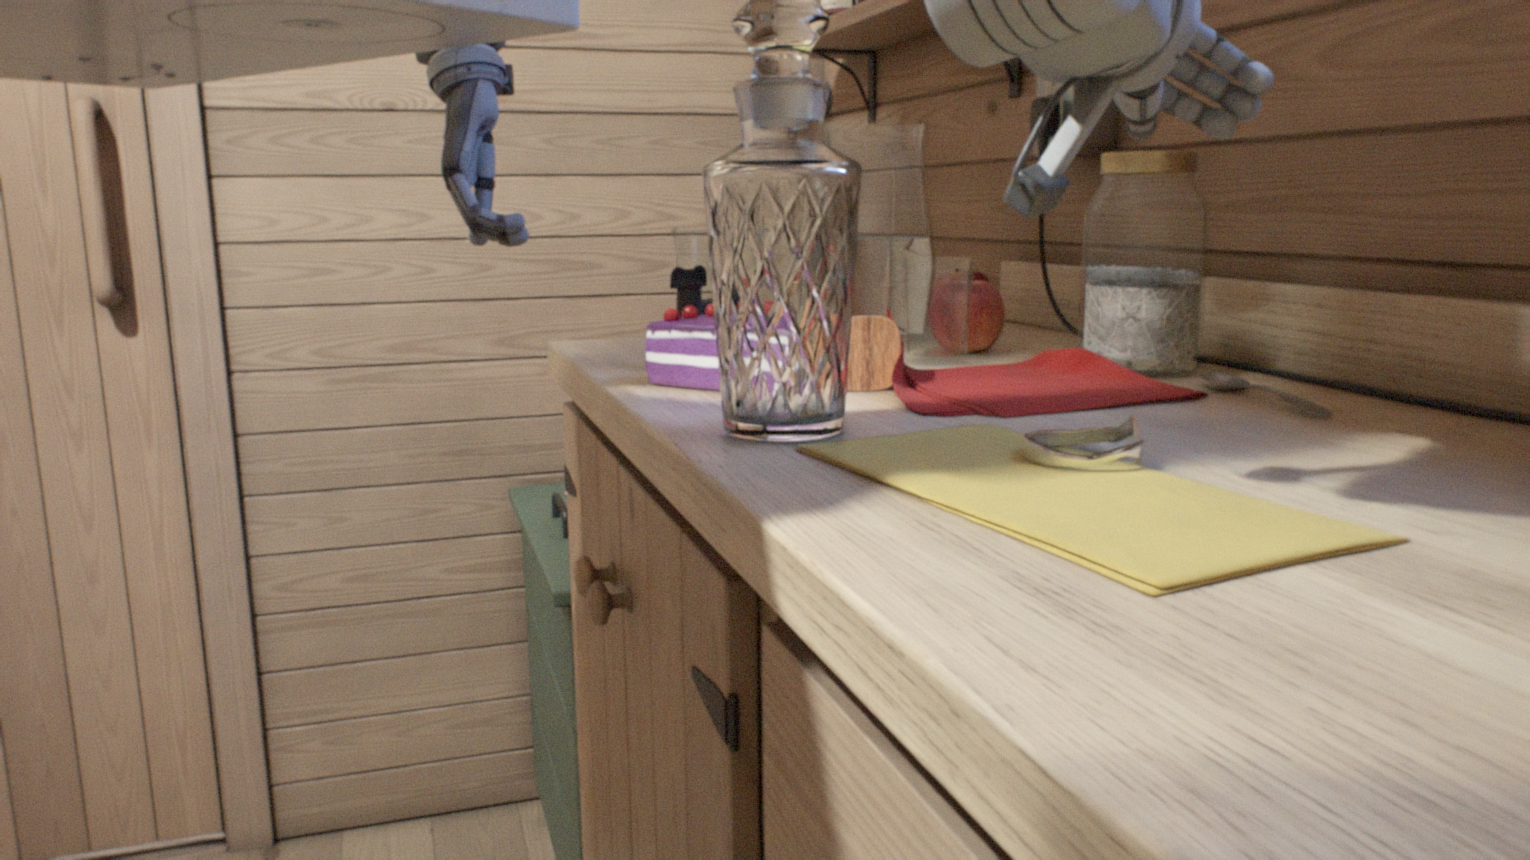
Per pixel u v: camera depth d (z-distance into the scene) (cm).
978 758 32.5
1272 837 25.4
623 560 90.8
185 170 163.7
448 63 95.9
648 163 184.7
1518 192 75.0
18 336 162.5
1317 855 24.7
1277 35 94.1
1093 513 50.8
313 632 182.1
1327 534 46.8
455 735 192.0
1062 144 54.0
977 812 32.8
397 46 64.2
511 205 179.5
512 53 175.5
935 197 154.9
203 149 164.0
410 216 175.4
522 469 187.4
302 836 188.9
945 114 150.5
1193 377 91.2
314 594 181.1
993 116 138.7
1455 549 45.9
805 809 50.9
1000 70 136.5
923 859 38.9
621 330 188.3
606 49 179.7
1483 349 75.9
